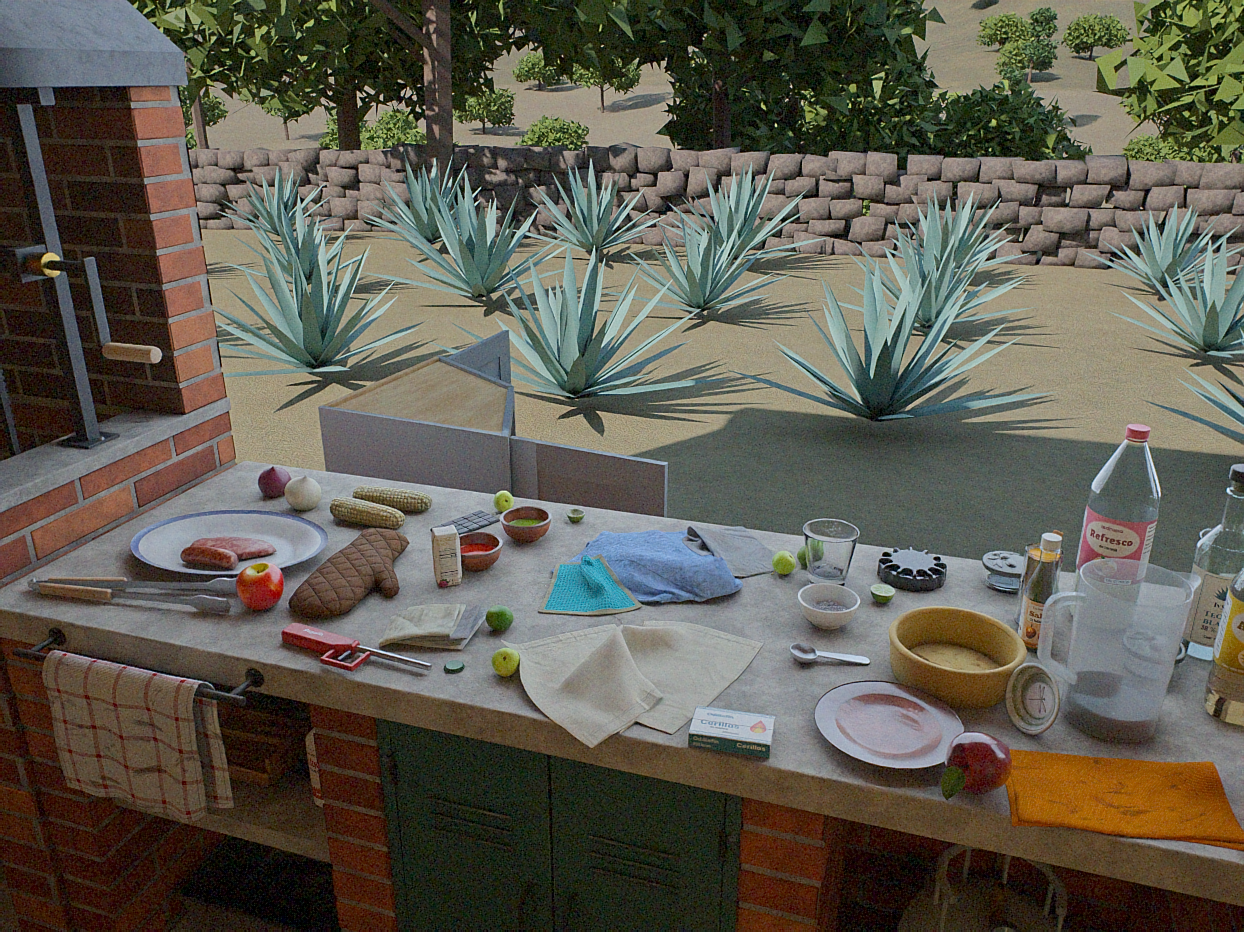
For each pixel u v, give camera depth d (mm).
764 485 4563
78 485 1912
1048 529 4123
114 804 1922
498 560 1866
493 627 1617
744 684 1488
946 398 5778
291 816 1834
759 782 1325
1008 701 1413
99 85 1823
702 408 5609
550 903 1577
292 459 4873
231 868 2199
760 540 1945
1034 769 1304
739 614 1680
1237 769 1308
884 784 1279
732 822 1406
